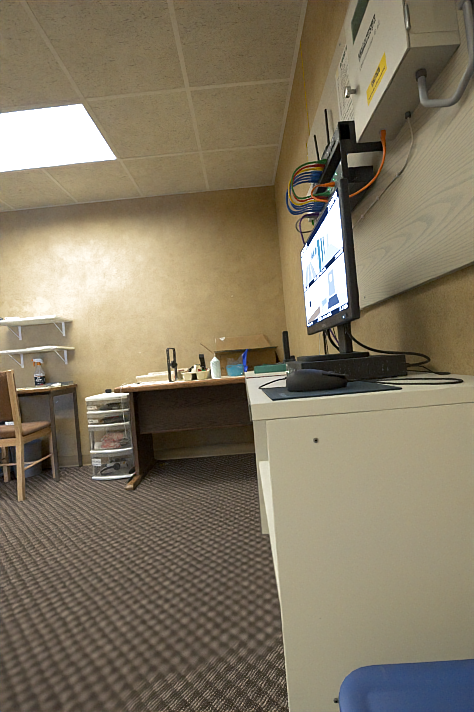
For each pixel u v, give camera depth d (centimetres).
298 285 235.7
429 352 77.8
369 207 98.5
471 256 58.3
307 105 167.7
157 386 237.9
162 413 271.4
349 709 34.6
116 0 142.7
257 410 50.1
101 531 183.5
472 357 63.1
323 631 49.6
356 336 126.4
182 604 122.3
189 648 102.7
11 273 319.8
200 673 93.8
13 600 130.8
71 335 318.2
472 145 55.4
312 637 49.7
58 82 182.1
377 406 49.8
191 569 143.2
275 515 49.9
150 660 99.3
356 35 81.5
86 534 181.3
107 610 122.0
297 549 49.8
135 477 257.8
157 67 178.6
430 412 49.6
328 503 49.8
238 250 316.0
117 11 147.4
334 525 49.7
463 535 49.4
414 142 72.6
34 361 311.9
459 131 58.2
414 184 74.3
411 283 79.5
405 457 49.6
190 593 128.0
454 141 59.7
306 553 49.8
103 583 138.0
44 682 94.1
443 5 55.5
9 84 179.9
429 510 49.5
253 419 50.1
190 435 315.4
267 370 141.5
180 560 150.5
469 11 51.4
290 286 270.8
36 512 215.4
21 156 241.2
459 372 67.4
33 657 103.0
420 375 72.3
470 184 56.8
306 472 49.9
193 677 92.7
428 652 49.3
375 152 92.2
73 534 182.3
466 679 36.8
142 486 248.6
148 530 180.7
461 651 49.2
